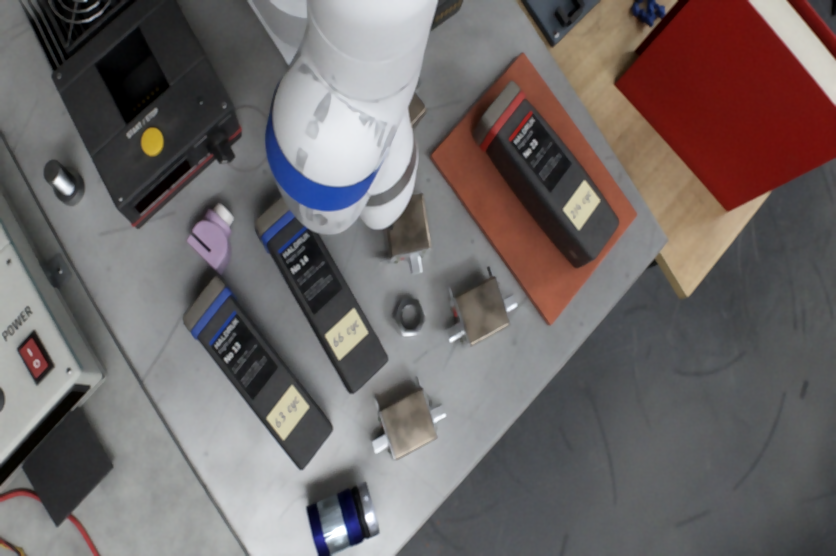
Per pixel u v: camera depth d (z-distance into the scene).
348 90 0.463
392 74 0.445
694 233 1.016
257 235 0.768
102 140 0.690
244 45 0.806
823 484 1.828
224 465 0.757
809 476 1.823
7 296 0.642
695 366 1.804
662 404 1.781
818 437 1.839
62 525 0.713
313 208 0.514
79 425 0.712
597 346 1.771
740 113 0.859
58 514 0.699
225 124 0.727
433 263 0.812
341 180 0.494
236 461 0.759
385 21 0.382
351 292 0.741
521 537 1.696
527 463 1.716
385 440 0.768
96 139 0.689
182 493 0.736
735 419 1.807
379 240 0.806
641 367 1.782
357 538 0.721
